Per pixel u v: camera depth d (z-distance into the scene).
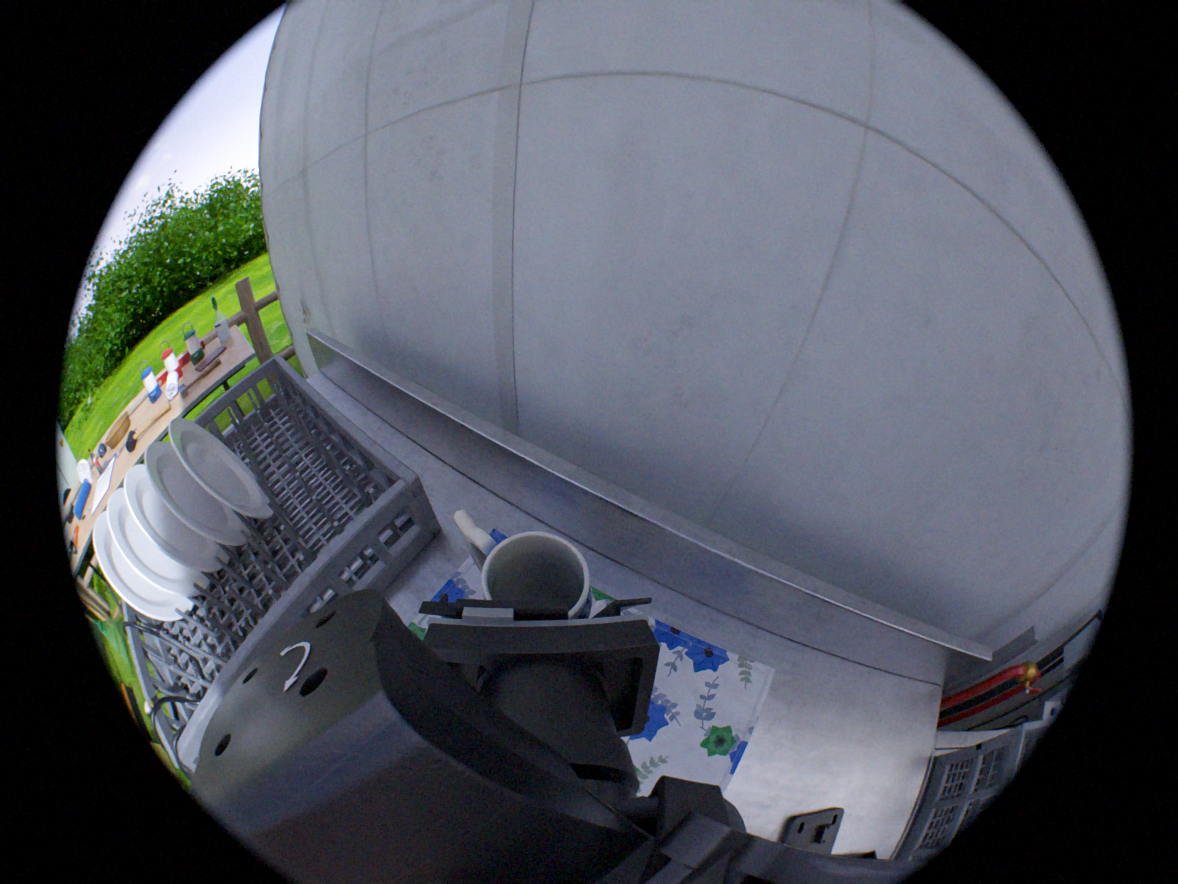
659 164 0.202
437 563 0.345
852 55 0.063
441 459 0.452
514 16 0.127
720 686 0.272
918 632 0.205
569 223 0.271
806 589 0.253
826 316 0.215
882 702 0.227
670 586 0.350
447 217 0.327
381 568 0.298
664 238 0.242
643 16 0.106
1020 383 0.120
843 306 0.202
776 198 0.181
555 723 0.085
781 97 0.123
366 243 0.421
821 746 0.206
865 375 0.221
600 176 0.229
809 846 0.103
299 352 0.963
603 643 0.126
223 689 0.103
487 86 0.200
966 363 0.155
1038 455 0.120
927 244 0.132
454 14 0.125
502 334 0.397
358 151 0.307
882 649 0.240
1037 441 0.118
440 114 0.236
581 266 0.293
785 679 0.273
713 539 0.289
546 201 0.267
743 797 0.178
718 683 0.275
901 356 0.193
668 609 0.336
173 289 3.680
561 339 0.357
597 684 0.119
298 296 0.702
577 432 0.430
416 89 0.215
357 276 0.478
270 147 0.368
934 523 0.239
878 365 0.210
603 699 0.112
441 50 0.168
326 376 0.568
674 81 0.146
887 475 0.252
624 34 0.125
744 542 0.404
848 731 0.211
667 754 0.221
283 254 0.619
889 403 0.219
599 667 0.130
